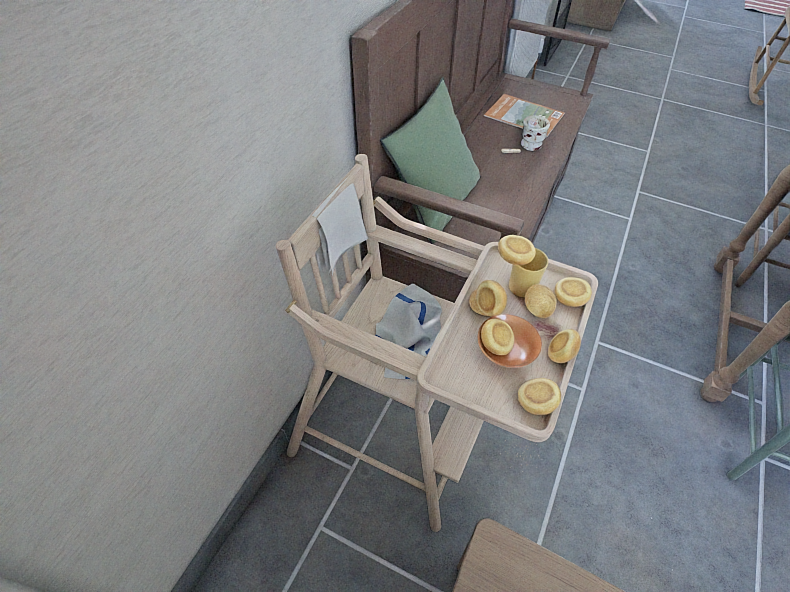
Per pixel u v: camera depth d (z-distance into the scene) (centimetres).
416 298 131.3
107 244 72.6
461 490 154.5
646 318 197.3
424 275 159.0
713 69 331.5
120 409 87.3
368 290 133.1
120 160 69.6
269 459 153.7
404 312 127.7
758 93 312.0
